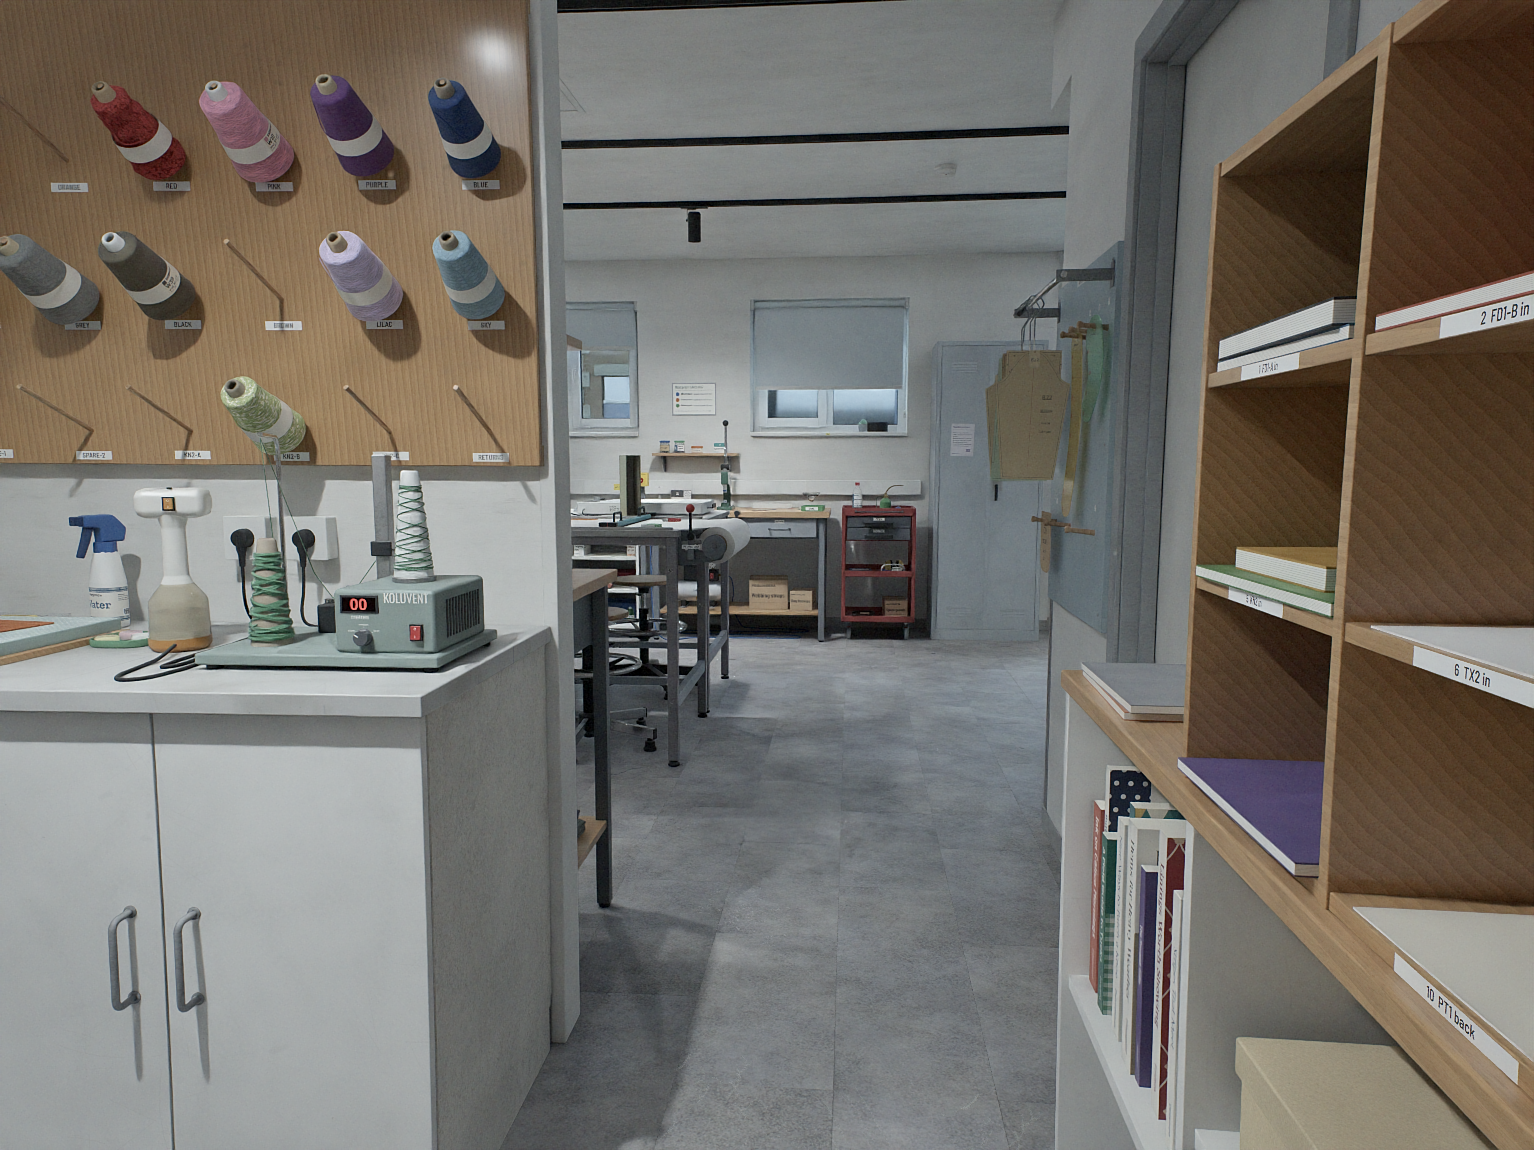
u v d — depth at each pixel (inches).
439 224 74.09
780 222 235.38
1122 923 48.03
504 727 68.90
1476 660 19.74
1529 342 21.45
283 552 69.57
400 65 73.06
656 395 282.58
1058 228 242.75
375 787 56.32
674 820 131.50
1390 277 23.45
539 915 77.36
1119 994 48.44
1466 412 23.64
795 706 192.51
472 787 63.24
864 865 116.97
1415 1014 20.65
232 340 76.42
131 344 77.13
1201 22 79.73
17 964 59.37
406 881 56.79
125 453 78.15
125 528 77.64
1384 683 24.48
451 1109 60.95
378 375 75.76
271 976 58.13
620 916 104.00
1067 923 54.67
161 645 66.74
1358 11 51.65
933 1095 75.12
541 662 76.93
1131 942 45.77
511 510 77.27
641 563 262.51
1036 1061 79.41
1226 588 31.94
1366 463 23.95
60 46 75.03
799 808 136.02
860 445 279.24
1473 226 23.19
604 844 105.14
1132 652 93.85
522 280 74.03
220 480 78.99
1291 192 33.00
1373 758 24.70
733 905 106.49
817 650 249.65
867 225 238.48
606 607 102.87
